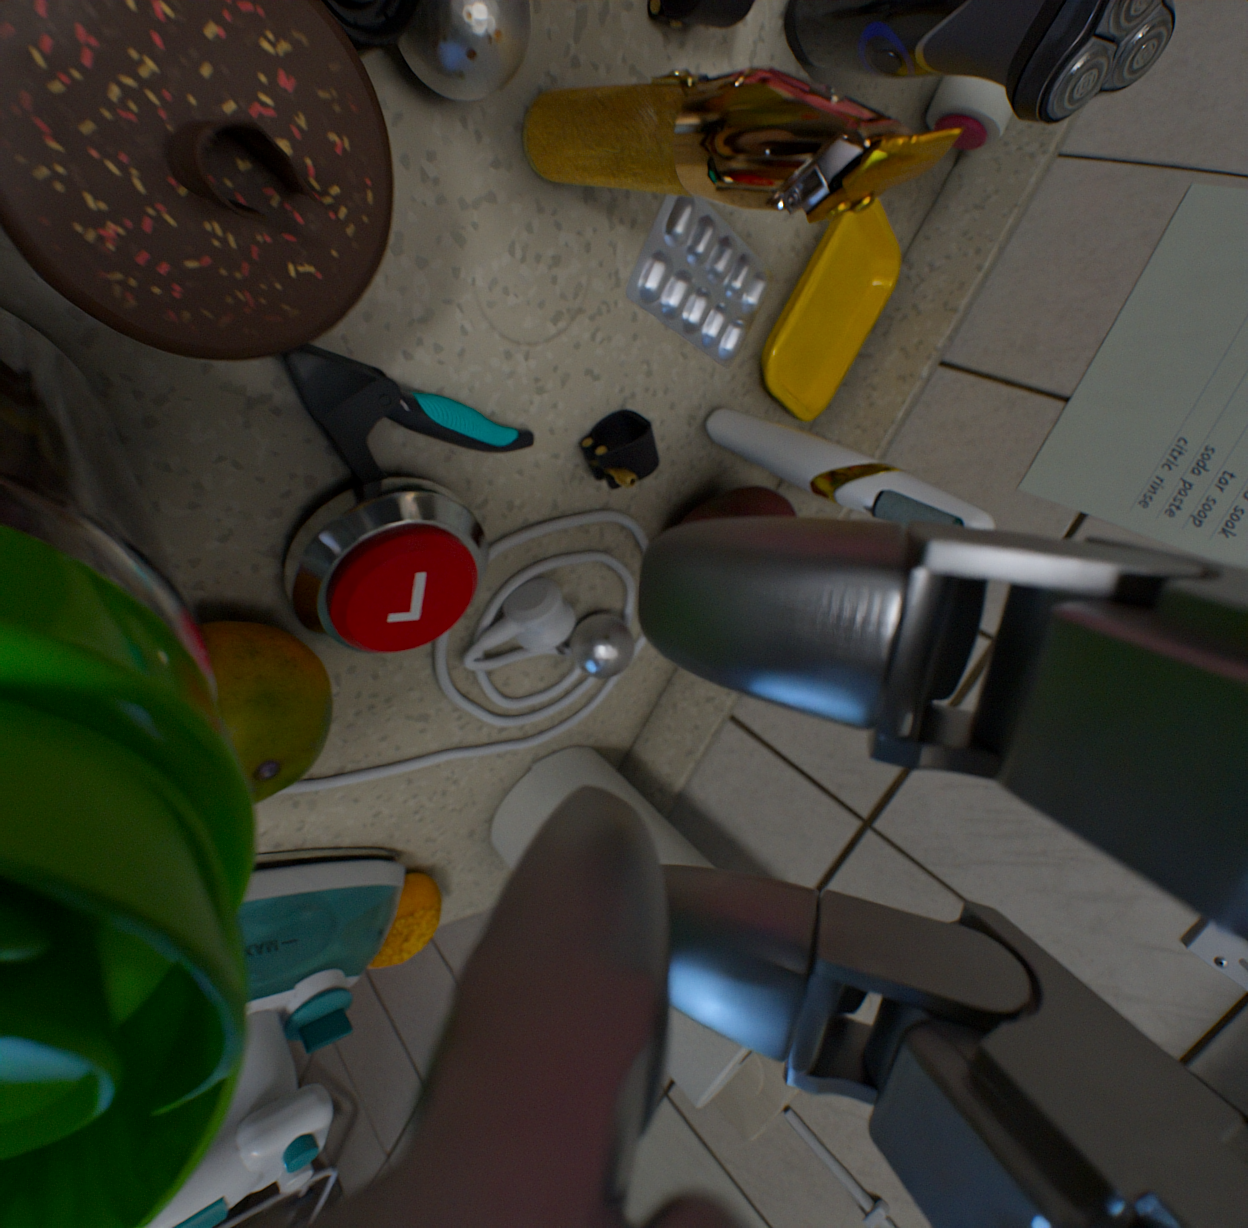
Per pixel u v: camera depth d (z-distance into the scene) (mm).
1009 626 64
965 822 394
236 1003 57
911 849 413
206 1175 219
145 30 104
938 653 74
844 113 146
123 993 81
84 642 61
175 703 69
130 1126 74
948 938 83
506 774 446
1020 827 374
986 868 383
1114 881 340
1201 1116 59
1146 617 51
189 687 75
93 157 109
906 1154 71
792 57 285
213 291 133
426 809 406
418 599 263
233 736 210
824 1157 418
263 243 135
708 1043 334
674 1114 507
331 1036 292
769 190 168
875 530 69
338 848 370
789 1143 443
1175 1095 62
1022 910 368
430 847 432
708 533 74
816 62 281
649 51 241
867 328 419
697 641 74
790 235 349
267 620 264
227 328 139
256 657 221
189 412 206
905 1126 72
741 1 220
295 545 243
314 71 124
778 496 396
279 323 145
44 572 65
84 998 55
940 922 86
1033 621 61
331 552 237
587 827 62
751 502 384
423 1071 727
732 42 261
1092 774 51
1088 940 345
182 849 64
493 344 267
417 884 417
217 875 71
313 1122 245
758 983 83
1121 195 363
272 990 1005
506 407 288
